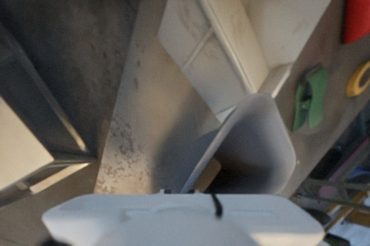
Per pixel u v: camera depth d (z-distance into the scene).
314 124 0.358
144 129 0.288
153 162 0.326
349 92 0.387
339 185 1.140
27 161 0.271
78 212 0.079
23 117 0.261
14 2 0.565
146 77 0.250
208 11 0.160
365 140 1.519
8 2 0.561
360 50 0.345
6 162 0.263
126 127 0.277
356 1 0.266
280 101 0.347
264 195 0.123
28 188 0.781
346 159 1.591
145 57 0.237
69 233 0.083
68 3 0.604
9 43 0.520
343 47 0.329
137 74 0.244
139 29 0.219
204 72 0.236
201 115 0.308
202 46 0.198
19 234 1.006
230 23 0.246
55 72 0.687
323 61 0.331
